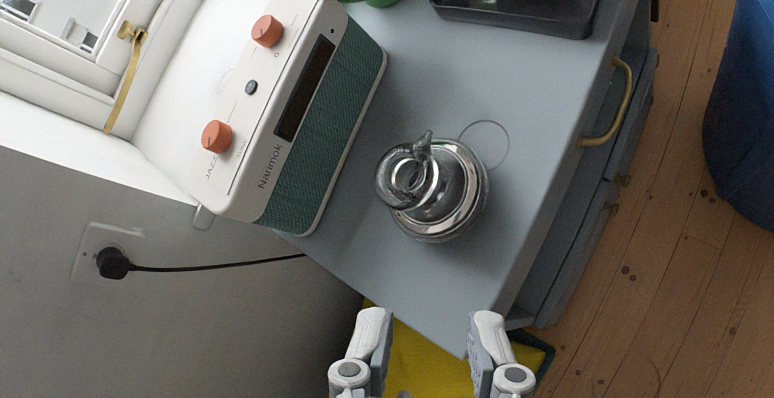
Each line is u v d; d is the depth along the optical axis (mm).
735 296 798
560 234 721
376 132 474
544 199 362
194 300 585
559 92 377
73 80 594
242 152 374
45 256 385
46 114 532
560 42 388
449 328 374
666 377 836
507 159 388
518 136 388
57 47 556
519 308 716
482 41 435
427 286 396
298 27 382
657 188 964
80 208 405
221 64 597
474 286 373
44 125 470
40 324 397
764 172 594
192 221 531
